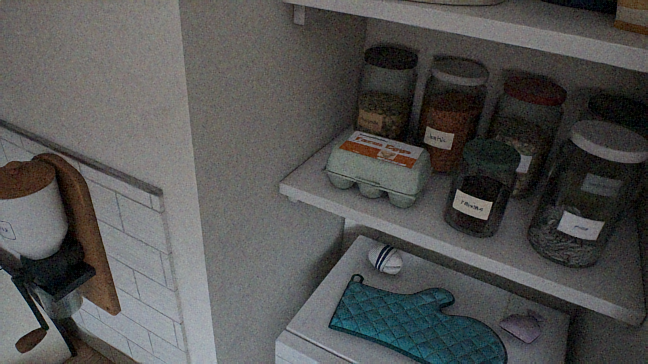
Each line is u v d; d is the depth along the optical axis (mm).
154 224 619
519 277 589
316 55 709
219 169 576
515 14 501
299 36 646
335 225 1049
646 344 498
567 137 760
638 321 533
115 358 951
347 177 688
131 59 500
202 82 496
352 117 930
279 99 652
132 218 641
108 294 771
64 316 995
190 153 523
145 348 840
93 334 951
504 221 674
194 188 550
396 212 676
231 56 526
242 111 581
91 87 561
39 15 548
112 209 659
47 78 603
